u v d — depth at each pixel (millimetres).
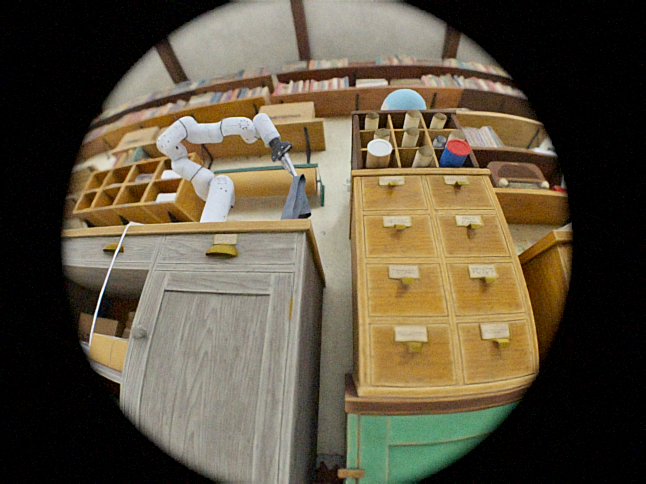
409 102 913
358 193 660
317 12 1714
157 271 638
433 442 371
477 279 509
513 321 455
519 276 497
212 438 439
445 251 550
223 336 542
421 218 599
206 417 461
